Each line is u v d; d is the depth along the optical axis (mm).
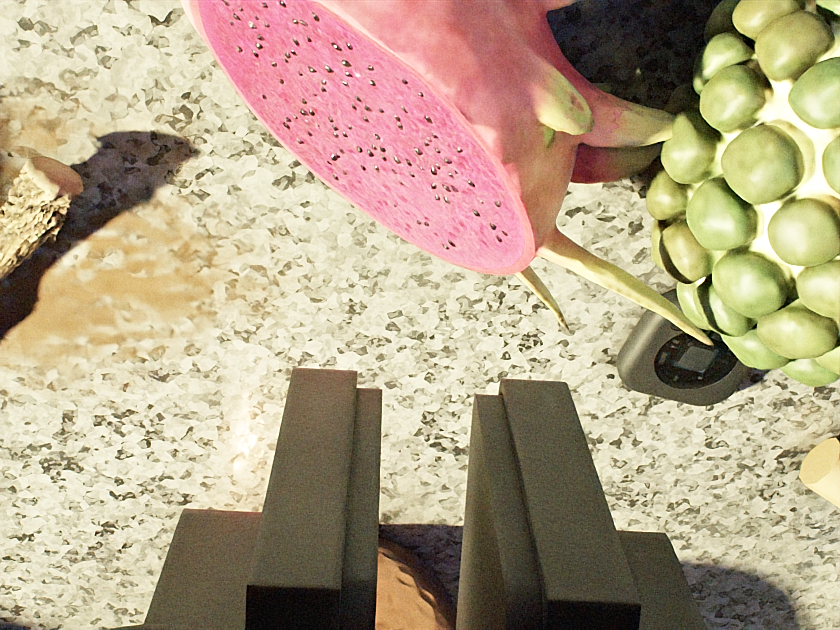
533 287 373
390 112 307
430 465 475
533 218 308
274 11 303
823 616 544
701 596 531
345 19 284
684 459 481
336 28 291
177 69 372
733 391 449
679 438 474
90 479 470
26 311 421
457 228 339
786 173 300
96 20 361
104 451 462
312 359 441
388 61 287
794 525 507
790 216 302
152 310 424
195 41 367
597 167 342
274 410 454
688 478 488
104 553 494
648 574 102
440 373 448
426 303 429
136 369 439
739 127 313
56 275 413
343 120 329
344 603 83
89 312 422
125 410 450
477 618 102
